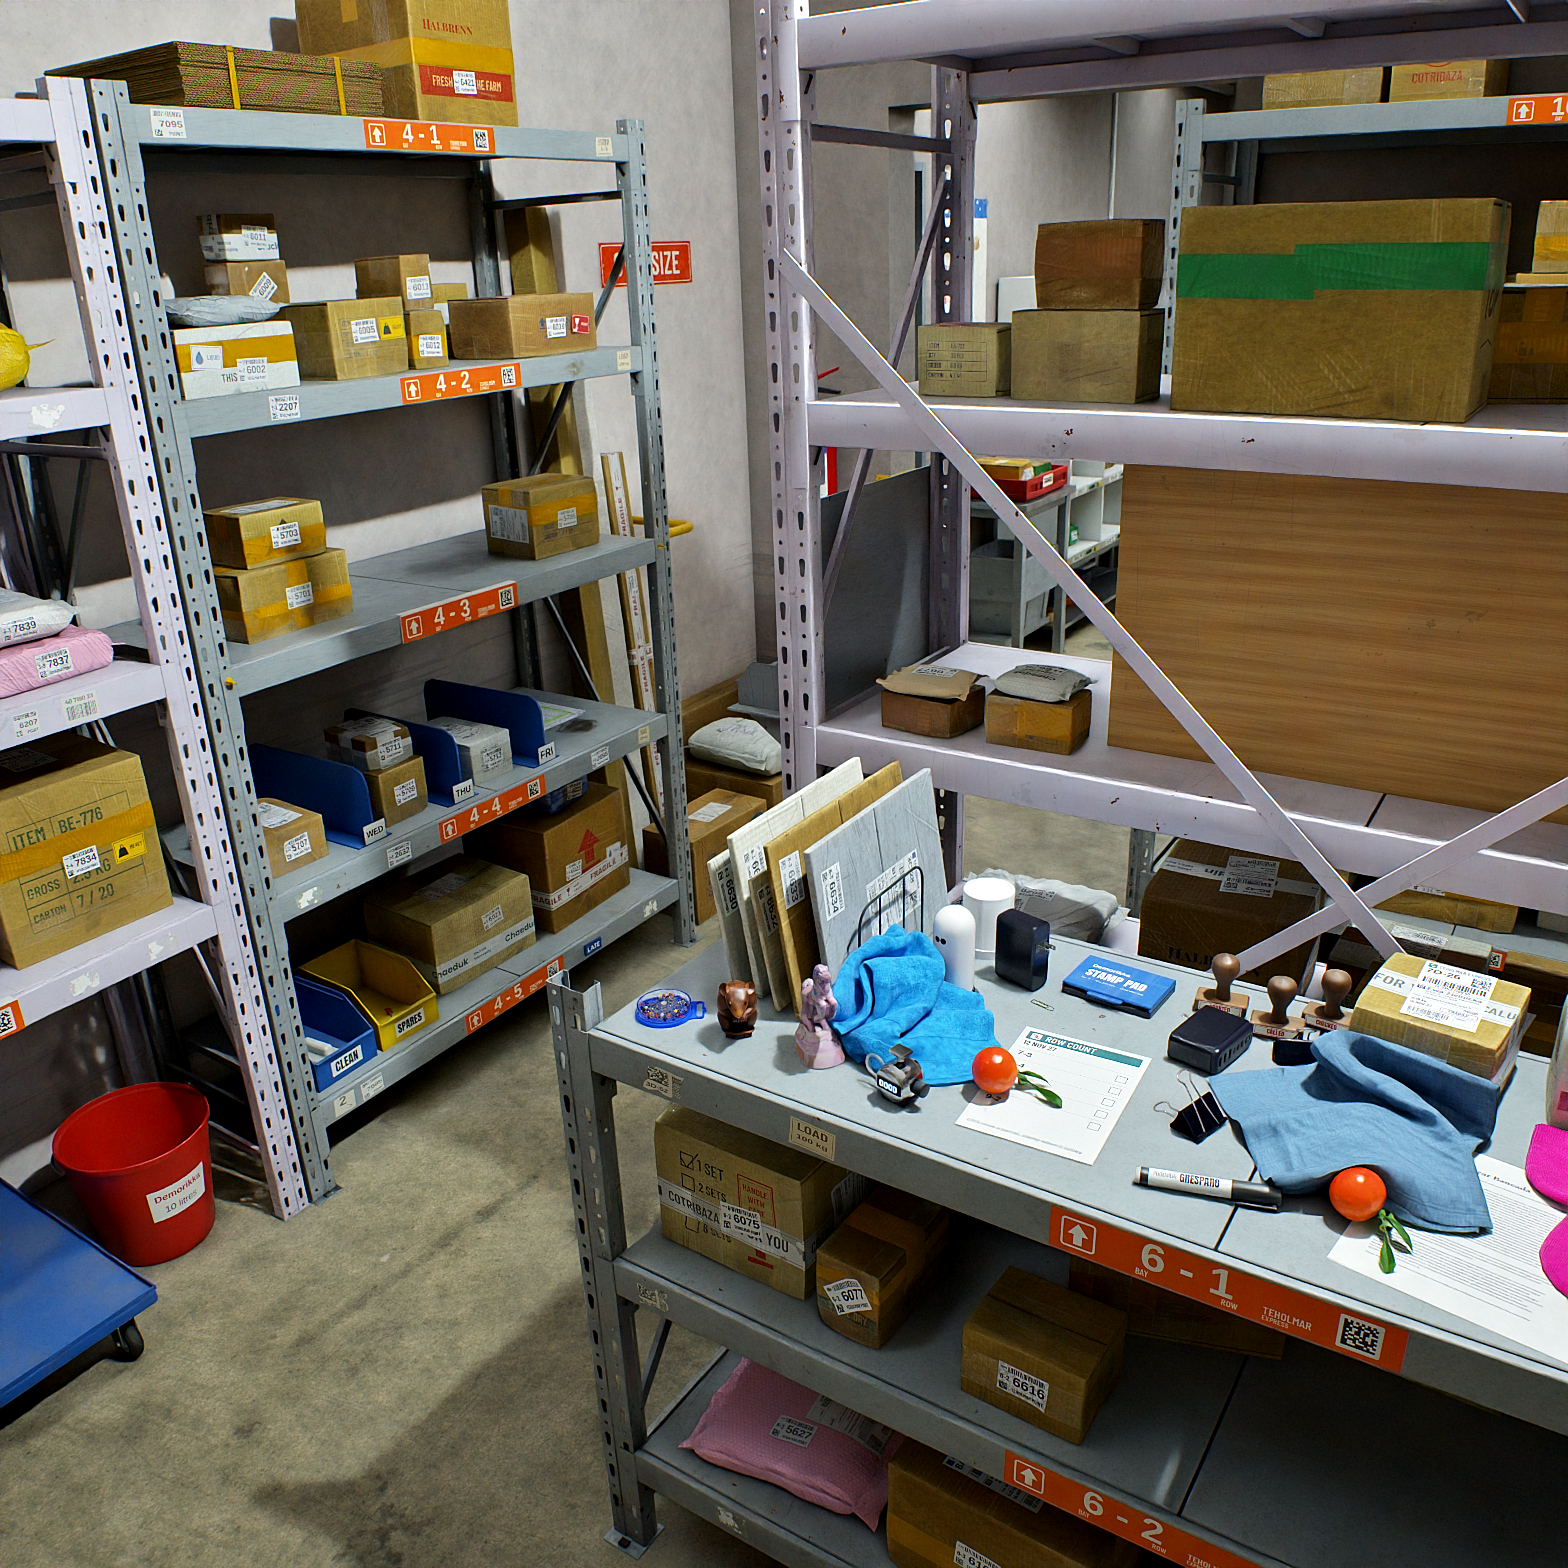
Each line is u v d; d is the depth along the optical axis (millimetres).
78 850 2168
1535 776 1476
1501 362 1467
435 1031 2867
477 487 3384
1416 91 2590
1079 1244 1248
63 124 1858
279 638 2450
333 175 2814
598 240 3582
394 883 3139
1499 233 1315
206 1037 2871
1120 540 1660
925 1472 1567
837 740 1858
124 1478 2027
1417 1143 1254
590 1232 1698
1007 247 5673
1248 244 1388
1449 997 1372
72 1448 2082
